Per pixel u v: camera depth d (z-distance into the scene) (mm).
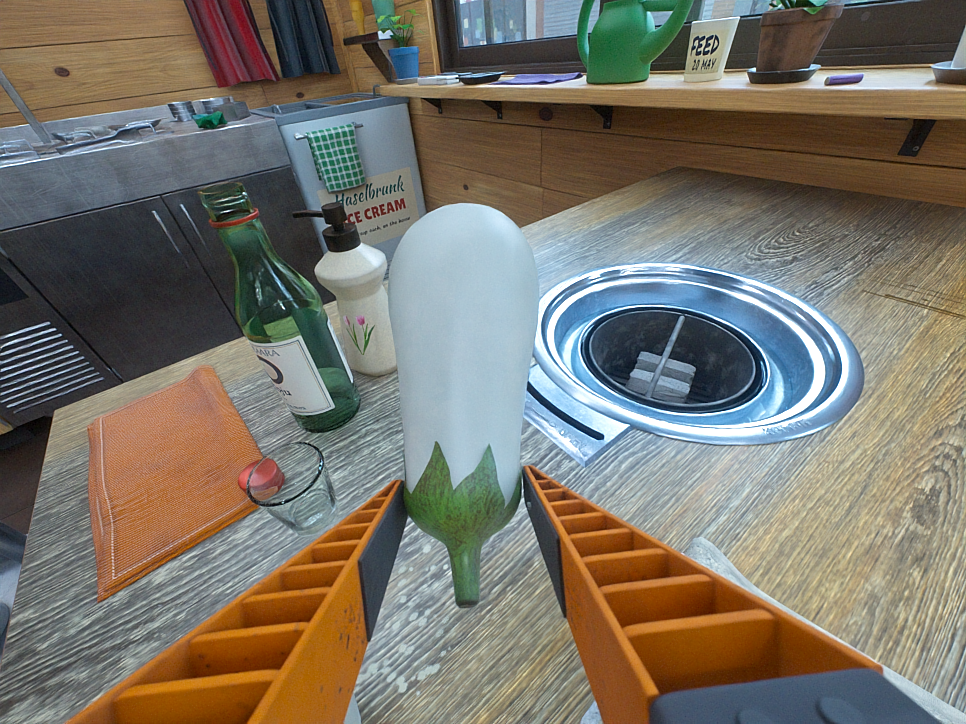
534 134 1255
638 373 506
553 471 312
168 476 340
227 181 1392
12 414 1338
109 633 250
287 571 99
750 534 261
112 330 1395
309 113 1507
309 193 1638
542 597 243
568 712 201
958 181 616
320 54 1857
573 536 102
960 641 208
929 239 546
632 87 741
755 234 609
